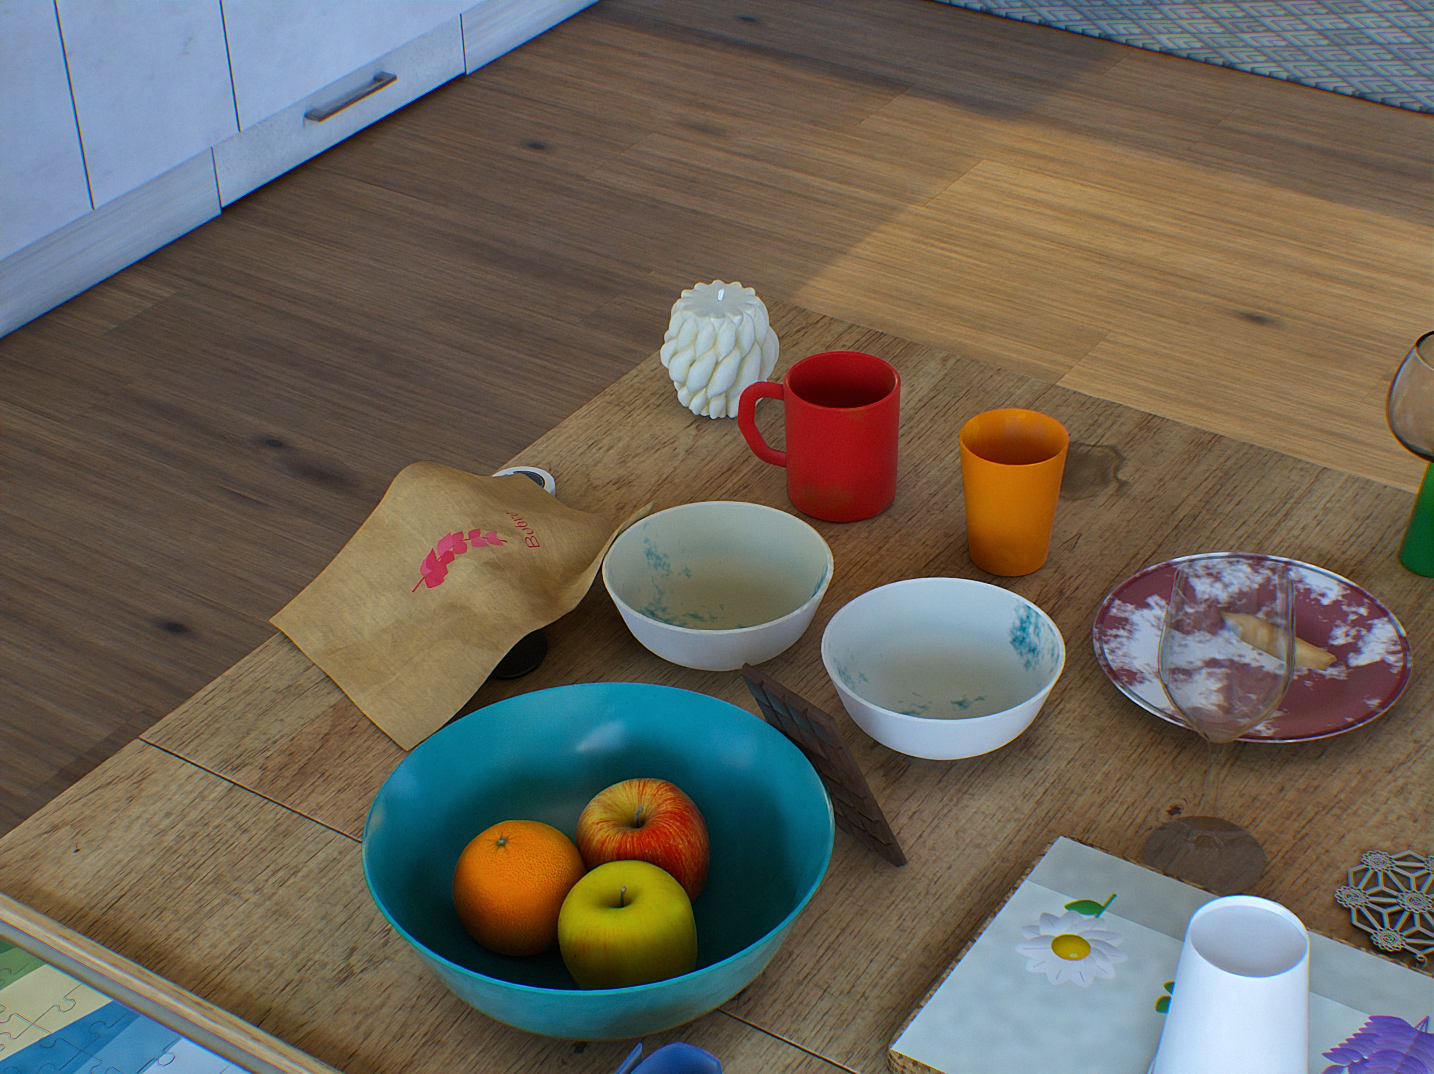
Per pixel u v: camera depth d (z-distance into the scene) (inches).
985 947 55.54
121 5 137.25
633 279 144.72
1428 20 172.20
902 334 138.76
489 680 65.26
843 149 158.16
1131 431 74.52
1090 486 72.13
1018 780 61.45
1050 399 76.13
